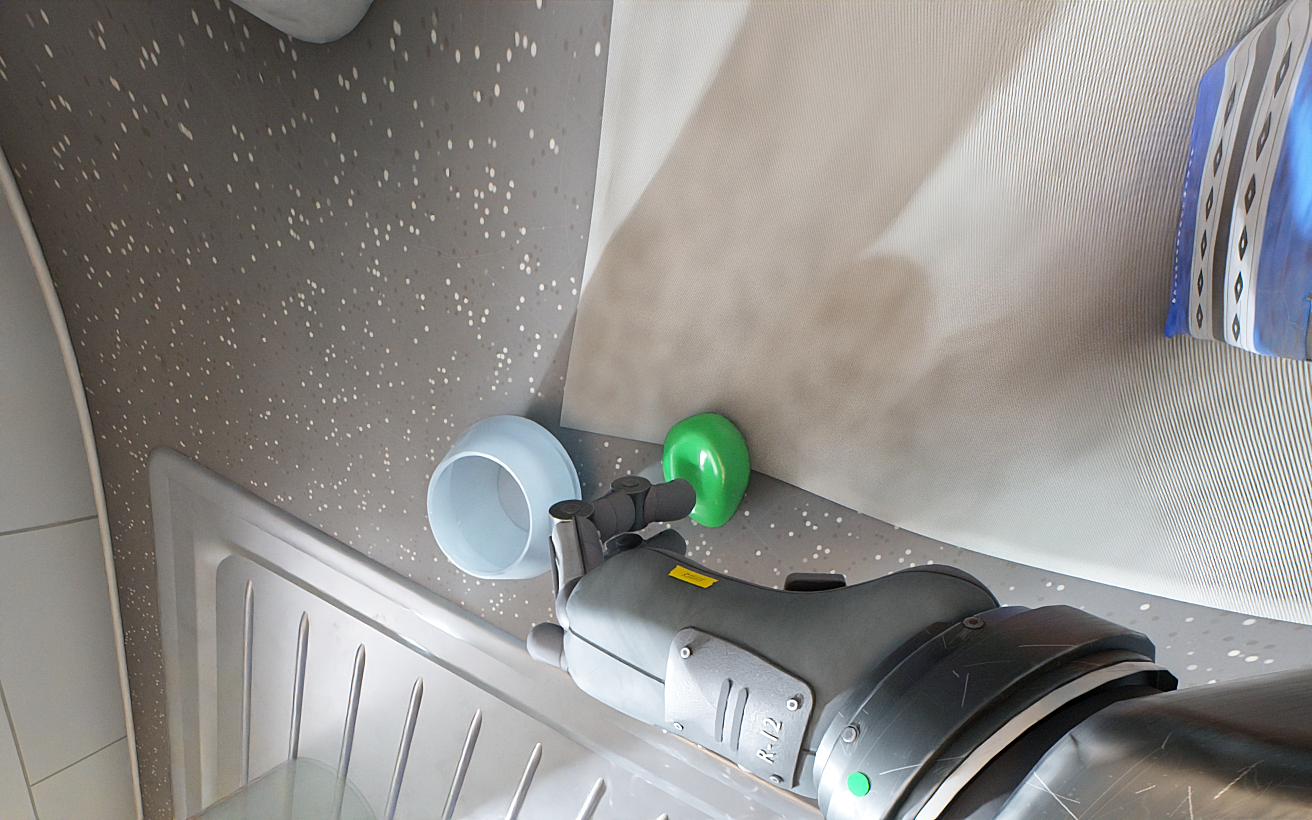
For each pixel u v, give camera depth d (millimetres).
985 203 244
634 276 285
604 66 265
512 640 399
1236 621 274
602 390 311
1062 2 231
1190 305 224
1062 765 112
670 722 196
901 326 262
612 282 289
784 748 168
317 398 372
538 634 266
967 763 126
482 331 321
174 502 450
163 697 569
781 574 322
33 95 362
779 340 277
